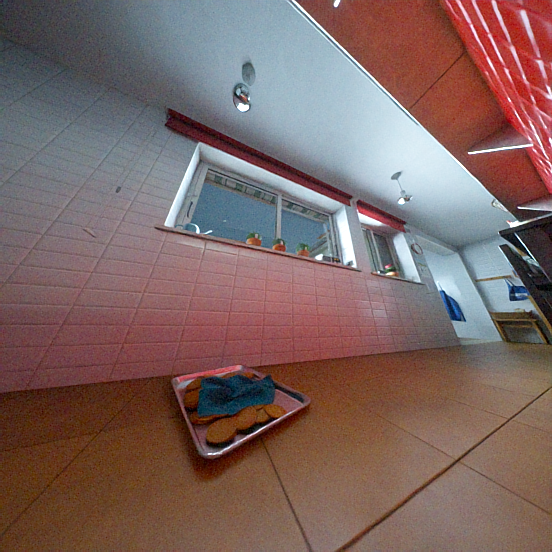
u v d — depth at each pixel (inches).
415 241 91.85
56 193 27.93
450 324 73.22
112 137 36.03
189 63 36.99
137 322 26.25
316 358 37.79
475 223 93.22
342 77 38.56
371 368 32.06
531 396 21.11
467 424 14.92
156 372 25.03
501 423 15.20
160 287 29.45
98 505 7.87
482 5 7.17
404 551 6.54
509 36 7.12
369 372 29.47
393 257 88.30
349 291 51.63
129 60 36.77
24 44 34.49
